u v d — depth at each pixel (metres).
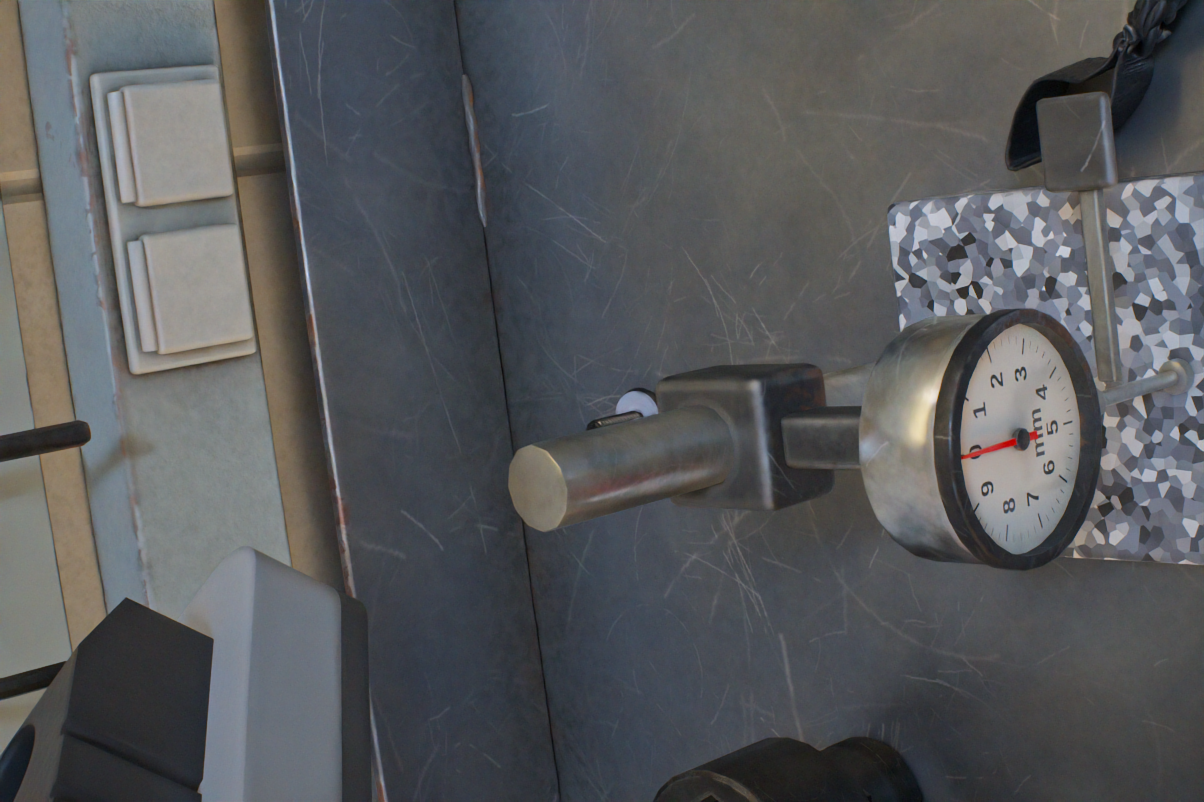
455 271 0.782
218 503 0.713
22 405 0.676
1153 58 0.555
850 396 0.530
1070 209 0.541
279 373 0.779
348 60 0.746
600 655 0.785
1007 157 0.572
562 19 0.738
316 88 0.736
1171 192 0.516
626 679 0.776
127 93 0.673
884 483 0.442
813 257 0.667
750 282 0.691
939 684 0.657
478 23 0.774
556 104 0.749
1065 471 0.463
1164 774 0.595
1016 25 0.590
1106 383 0.542
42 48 0.685
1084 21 0.572
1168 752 0.593
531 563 0.807
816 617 0.694
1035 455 0.455
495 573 0.796
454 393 0.782
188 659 0.093
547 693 0.814
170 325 0.685
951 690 0.654
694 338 0.716
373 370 0.754
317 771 0.086
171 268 0.685
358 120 0.750
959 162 0.615
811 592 0.694
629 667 0.773
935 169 0.623
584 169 0.744
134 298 0.683
